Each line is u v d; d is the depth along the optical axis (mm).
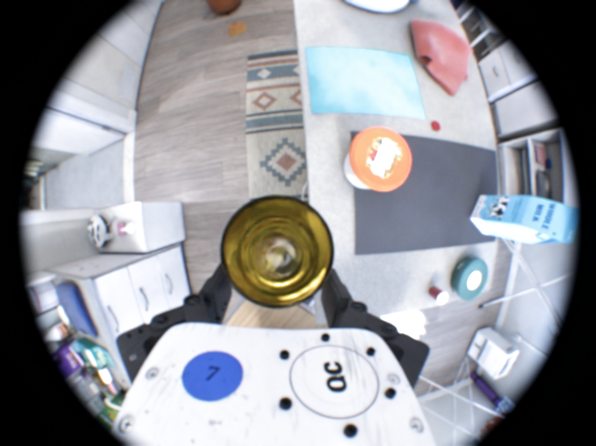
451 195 396
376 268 427
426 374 1508
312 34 356
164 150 1295
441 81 347
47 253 557
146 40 1087
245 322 509
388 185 289
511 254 1313
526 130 869
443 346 1454
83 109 717
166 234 1142
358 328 84
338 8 338
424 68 356
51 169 1343
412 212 405
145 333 67
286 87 1212
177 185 1329
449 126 376
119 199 1359
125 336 61
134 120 1246
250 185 1311
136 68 1101
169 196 1341
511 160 1117
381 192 402
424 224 407
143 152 1300
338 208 413
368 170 290
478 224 385
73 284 481
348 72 369
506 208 289
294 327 506
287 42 1156
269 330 72
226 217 1348
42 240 531
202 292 107
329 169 403
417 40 320
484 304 1368
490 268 419
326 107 384
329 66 369
